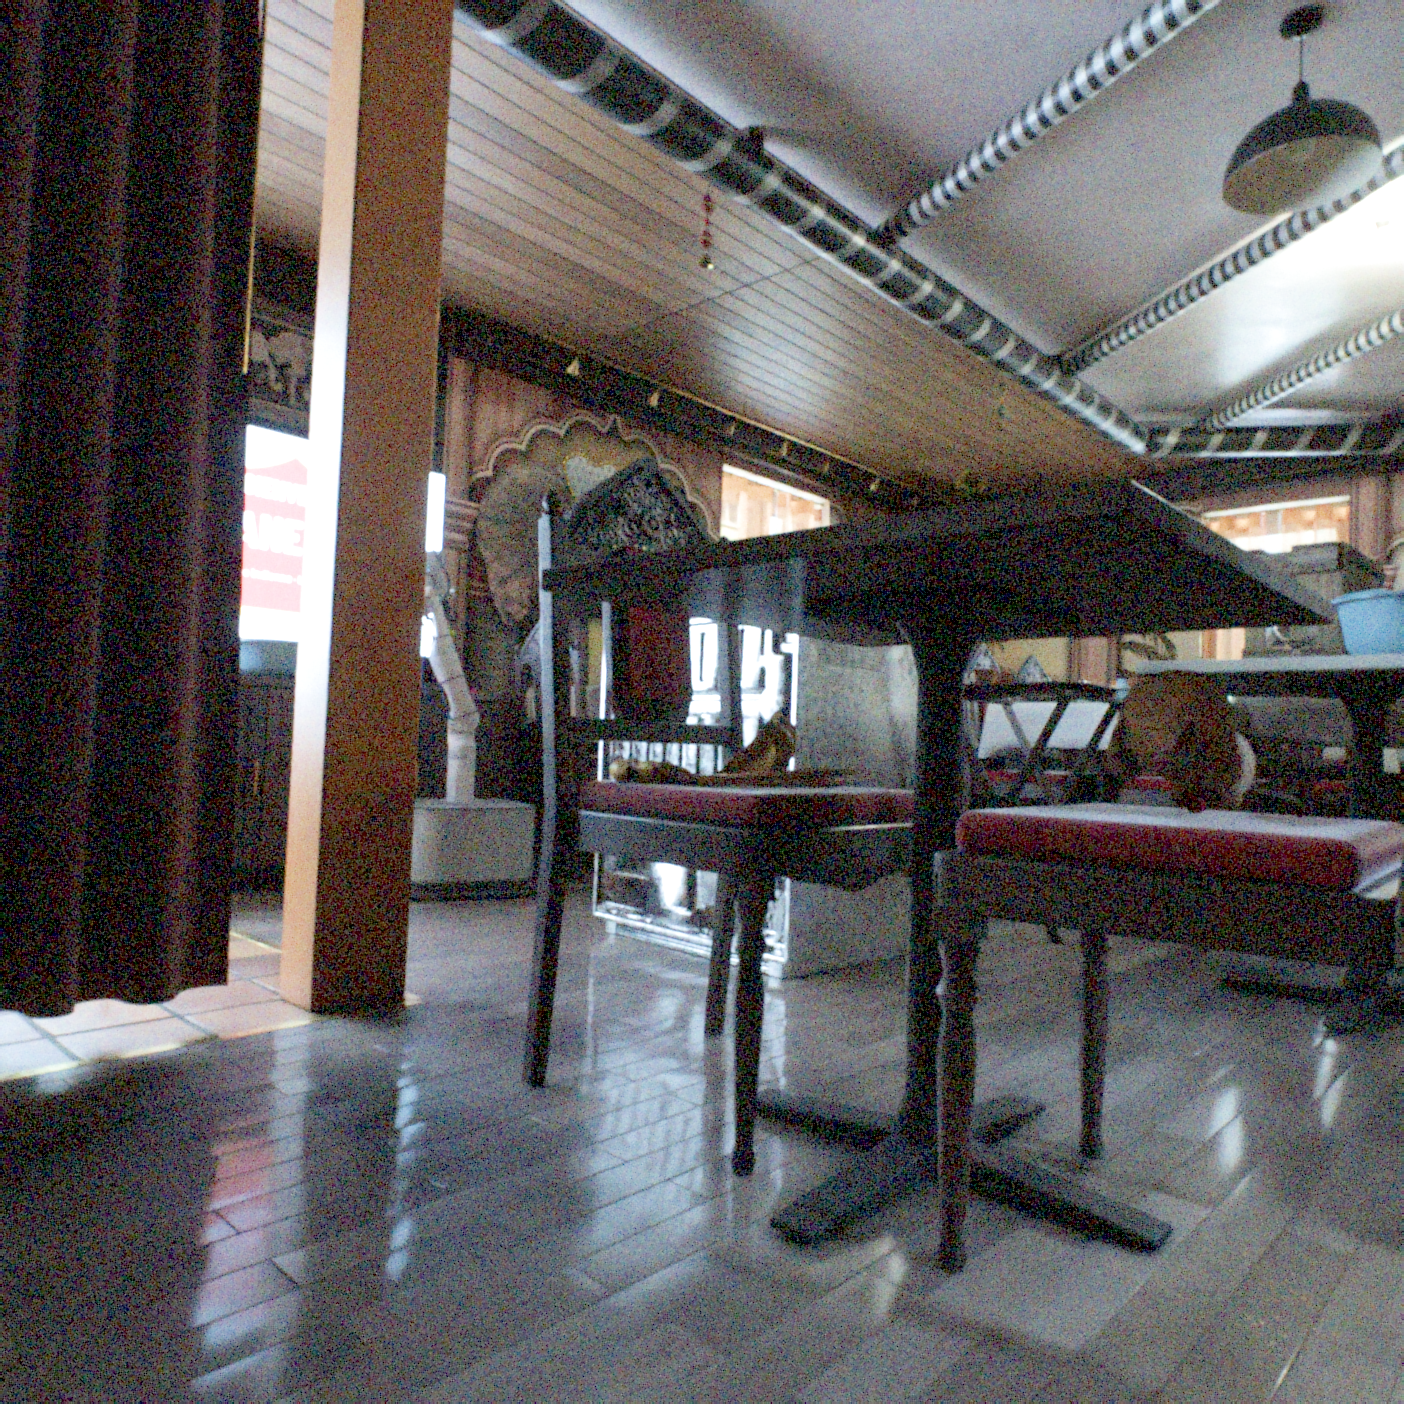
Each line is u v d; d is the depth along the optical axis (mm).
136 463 1732
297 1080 1493
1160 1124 1442
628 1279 972
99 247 1623
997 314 4004
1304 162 2457
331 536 1906
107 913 1695
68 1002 1586
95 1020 1760
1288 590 1139
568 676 1538
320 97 2789
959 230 3374
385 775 1966
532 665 4050
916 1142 1236
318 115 2873
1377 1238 1115
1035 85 2634
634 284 3857
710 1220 1100
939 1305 947
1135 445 5040
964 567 1014
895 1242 1065
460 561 4239
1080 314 3977
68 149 1660
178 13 1750
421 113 2031
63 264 1651
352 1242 1024
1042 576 1049
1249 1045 1866
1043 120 2633
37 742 1611
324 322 1980
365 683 1935
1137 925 904
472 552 4284
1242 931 852
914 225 3172
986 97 2689
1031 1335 903
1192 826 906
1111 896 919
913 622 1267
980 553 942
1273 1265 1046
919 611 1200
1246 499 5872
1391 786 5307
